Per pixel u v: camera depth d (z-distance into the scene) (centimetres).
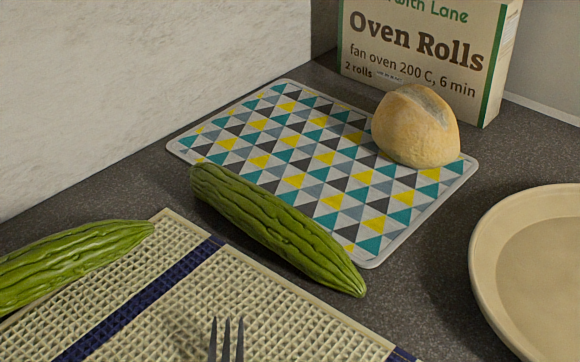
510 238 47.5
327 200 51.8
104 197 53.1
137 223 46.3
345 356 39.5
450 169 55.0
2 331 41.5
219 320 42.0
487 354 39.9
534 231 48.1
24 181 50.9
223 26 60.3
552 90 61.5
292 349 40.0
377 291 44.3
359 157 56.6
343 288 43.2
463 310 42.8
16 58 46.1
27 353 40.1
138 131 57.8
